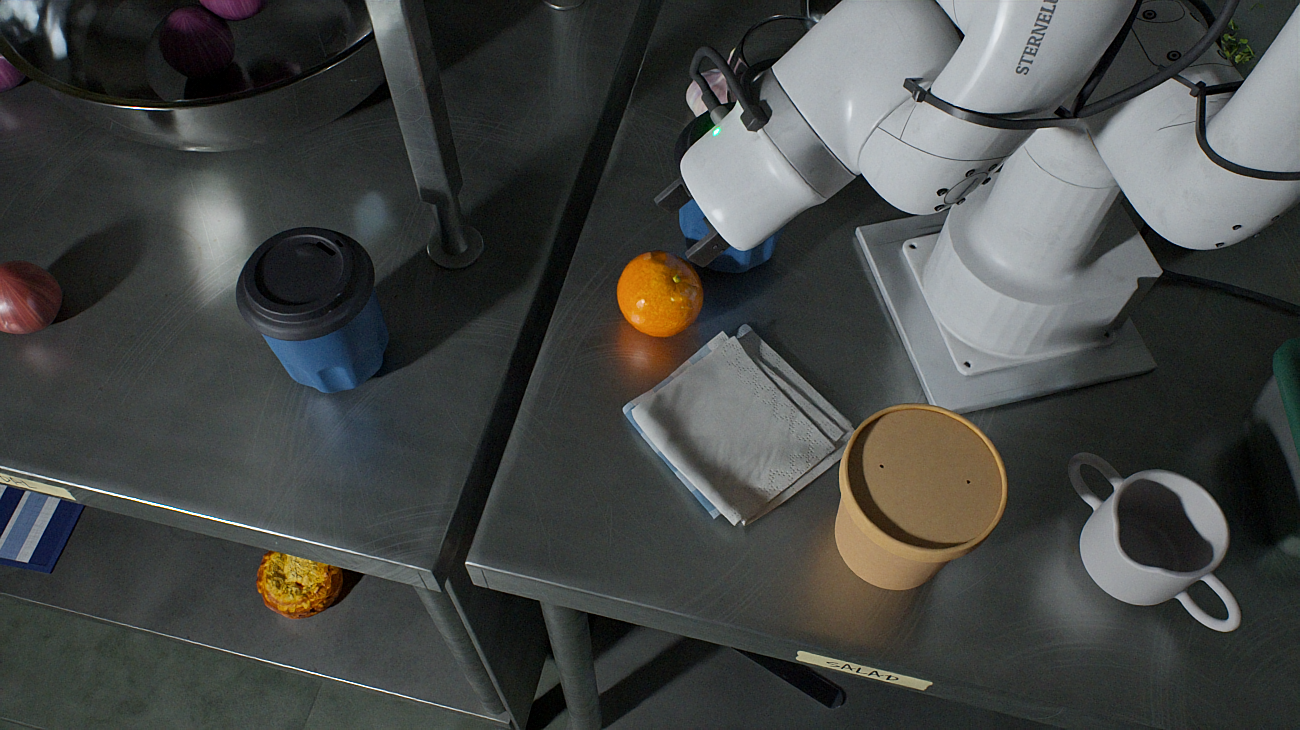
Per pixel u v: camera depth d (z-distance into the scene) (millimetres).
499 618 1063
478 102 977
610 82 994
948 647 678
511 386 853
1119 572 660
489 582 725
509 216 907
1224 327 814
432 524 757
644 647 1353
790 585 698
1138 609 694
